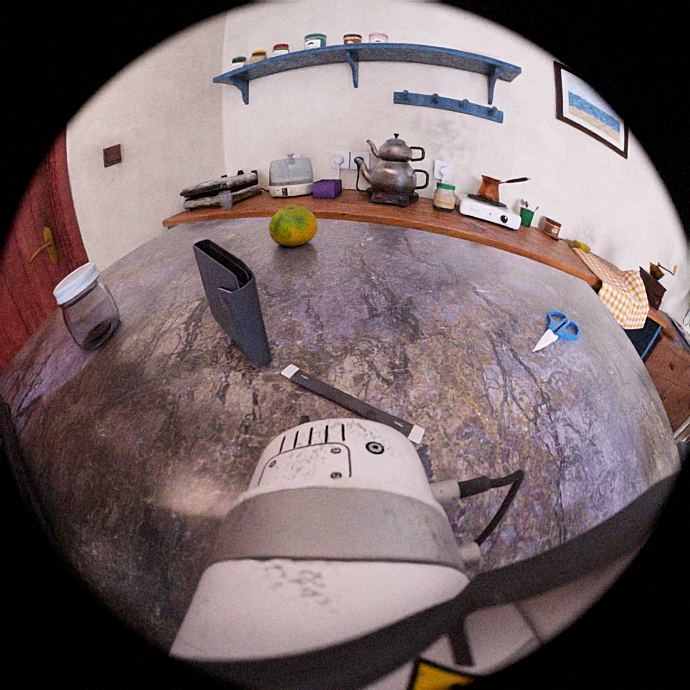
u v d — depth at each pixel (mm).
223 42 487
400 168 727
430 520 52
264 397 181
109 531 84
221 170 1060
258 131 914
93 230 527
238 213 732
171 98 526
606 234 688
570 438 145
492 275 349
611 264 721
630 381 182
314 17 400
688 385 421
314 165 1000
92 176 416
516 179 576
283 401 180
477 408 175
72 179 338
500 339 235
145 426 152
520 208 781
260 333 179
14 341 320
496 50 351
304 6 336
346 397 175
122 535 87
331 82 688
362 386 191
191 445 147
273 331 237
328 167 993
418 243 426
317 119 834
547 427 156
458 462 144
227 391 184
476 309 273
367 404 172
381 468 79
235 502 61
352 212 652
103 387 174
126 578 64
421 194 967
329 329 240
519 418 165
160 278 338
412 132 786
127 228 680
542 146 604
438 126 733
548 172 671
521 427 159
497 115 589
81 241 490
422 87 622
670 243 426
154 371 194
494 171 781
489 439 155
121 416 155
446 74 541
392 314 259
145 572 74
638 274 440
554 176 668
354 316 256
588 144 467
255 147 979
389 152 701
